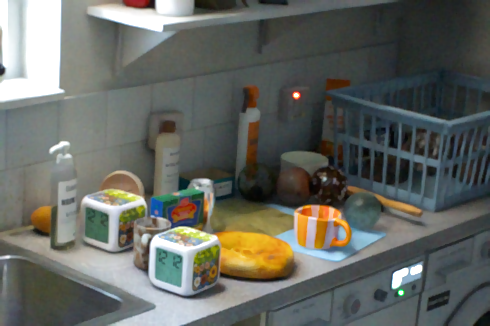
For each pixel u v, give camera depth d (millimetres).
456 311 3451
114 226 2841
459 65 3795
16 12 2960
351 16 3702
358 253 2980
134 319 2535
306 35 3572
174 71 3217
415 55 3889
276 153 3609
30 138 2916
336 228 2960
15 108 2858
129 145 3161
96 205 2856
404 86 3657
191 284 2644
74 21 2925
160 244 2655
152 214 2847
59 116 2962
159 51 3157
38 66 2976
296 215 2965
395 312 3225
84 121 3025
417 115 3230
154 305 2599
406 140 3899
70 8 2905
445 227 3201
